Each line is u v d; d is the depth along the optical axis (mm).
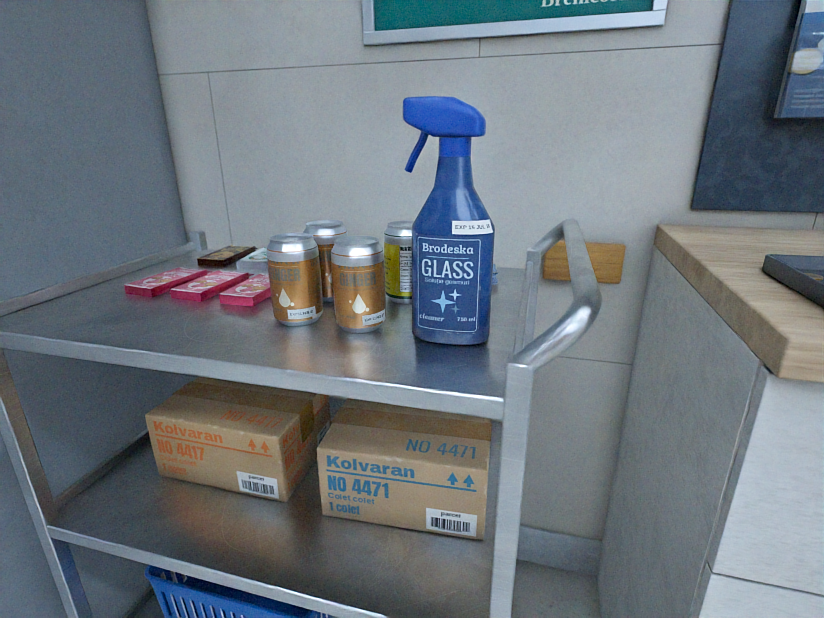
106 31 947
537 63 868
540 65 868
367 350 555
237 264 896
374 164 1016
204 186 1150
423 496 705
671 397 717
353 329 596
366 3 905
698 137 838
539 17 843
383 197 1035
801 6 720
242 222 1154
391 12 906
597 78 850
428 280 545
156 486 832
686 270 699
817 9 708
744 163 821
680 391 678
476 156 952
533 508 1200
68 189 899
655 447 779
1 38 769
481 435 743
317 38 961
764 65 769
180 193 1176
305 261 595
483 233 516
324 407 906
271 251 592
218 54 1029
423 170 991
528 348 432
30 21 809
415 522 726
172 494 813
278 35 980
